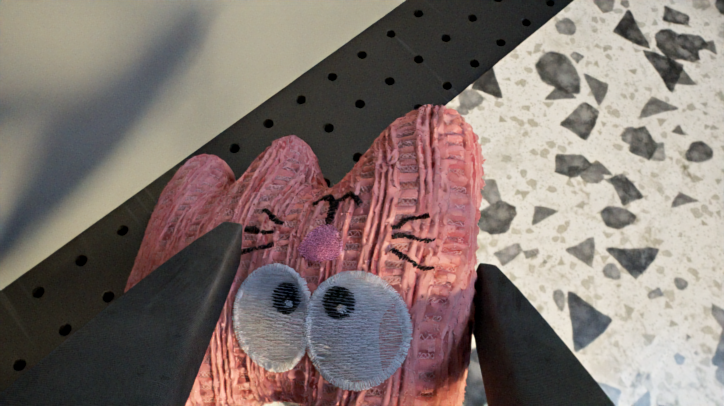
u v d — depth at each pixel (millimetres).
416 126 136
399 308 119
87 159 247
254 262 138
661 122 330
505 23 354
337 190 141
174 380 88
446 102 329
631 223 305
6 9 167
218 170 181
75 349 88
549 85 336
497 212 303
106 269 282
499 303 120
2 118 196
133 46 215
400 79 334
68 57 197
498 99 330
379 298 120
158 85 244
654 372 275
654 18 359
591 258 296
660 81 341
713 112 335
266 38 276
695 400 272
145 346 91
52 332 269
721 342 283
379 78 333
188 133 290
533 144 320
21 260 268
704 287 293
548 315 283
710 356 280
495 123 324
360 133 318
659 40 353
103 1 190
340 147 314
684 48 352
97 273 281
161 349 91
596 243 299
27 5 171
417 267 122
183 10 220
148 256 163
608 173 315
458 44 345
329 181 308
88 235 288
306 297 126
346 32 330
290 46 297
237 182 159
